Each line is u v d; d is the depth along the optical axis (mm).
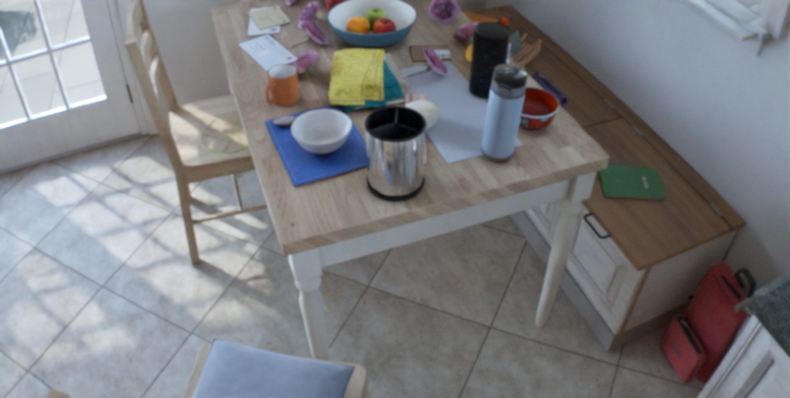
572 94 2326
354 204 1420
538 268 2269
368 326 2075
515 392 1873
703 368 1792
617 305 1871
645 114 2190
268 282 2217
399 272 2260
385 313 2118
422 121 1380
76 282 2181
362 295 2180
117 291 2158
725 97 1767
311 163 1521
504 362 1961
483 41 1626
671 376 1885
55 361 1899
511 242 2372
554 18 2607
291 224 1370
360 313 2117
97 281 2191
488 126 1476
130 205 2518
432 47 1968
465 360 1970
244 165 2076
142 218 2458
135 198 2551
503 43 1629
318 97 1754
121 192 2580
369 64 1768
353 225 1369
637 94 2205
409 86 1781
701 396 1254
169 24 2607
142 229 2410
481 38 1624
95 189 2595
